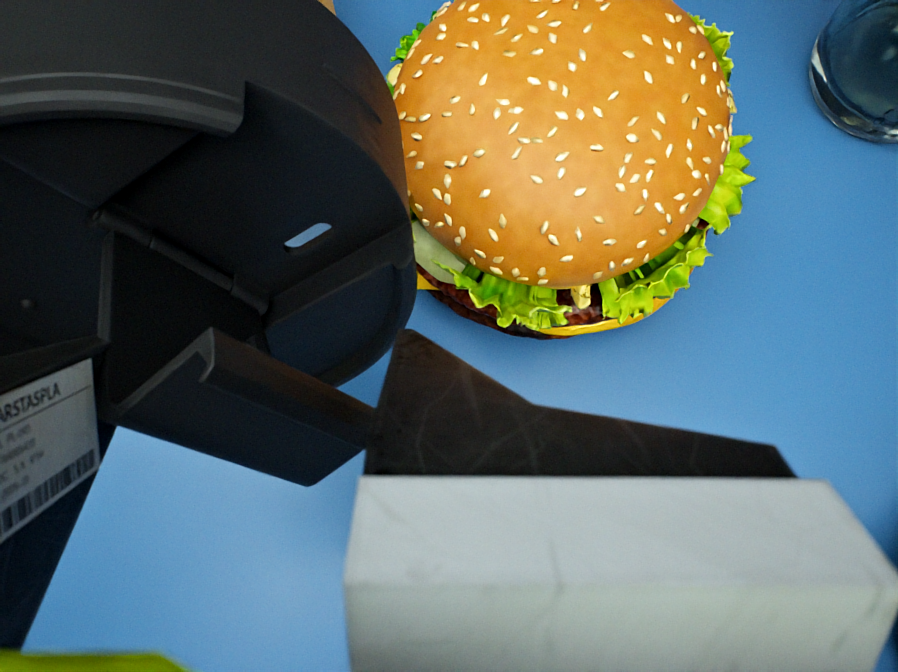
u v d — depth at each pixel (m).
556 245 0.185
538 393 0.245
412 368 0.092
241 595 0.240
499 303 0.197
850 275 0.245
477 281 0.204
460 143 0.186
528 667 0.051
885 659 0.224
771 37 0.261
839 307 0.243
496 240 0.187
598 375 0.245
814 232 0.248
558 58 0.183
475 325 0.250
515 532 0.052
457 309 0.232
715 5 0.265
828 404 0.238
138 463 0.250
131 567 0.244
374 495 0.055
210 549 0.243
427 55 0.194
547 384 0.245
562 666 0.051
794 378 0.240
